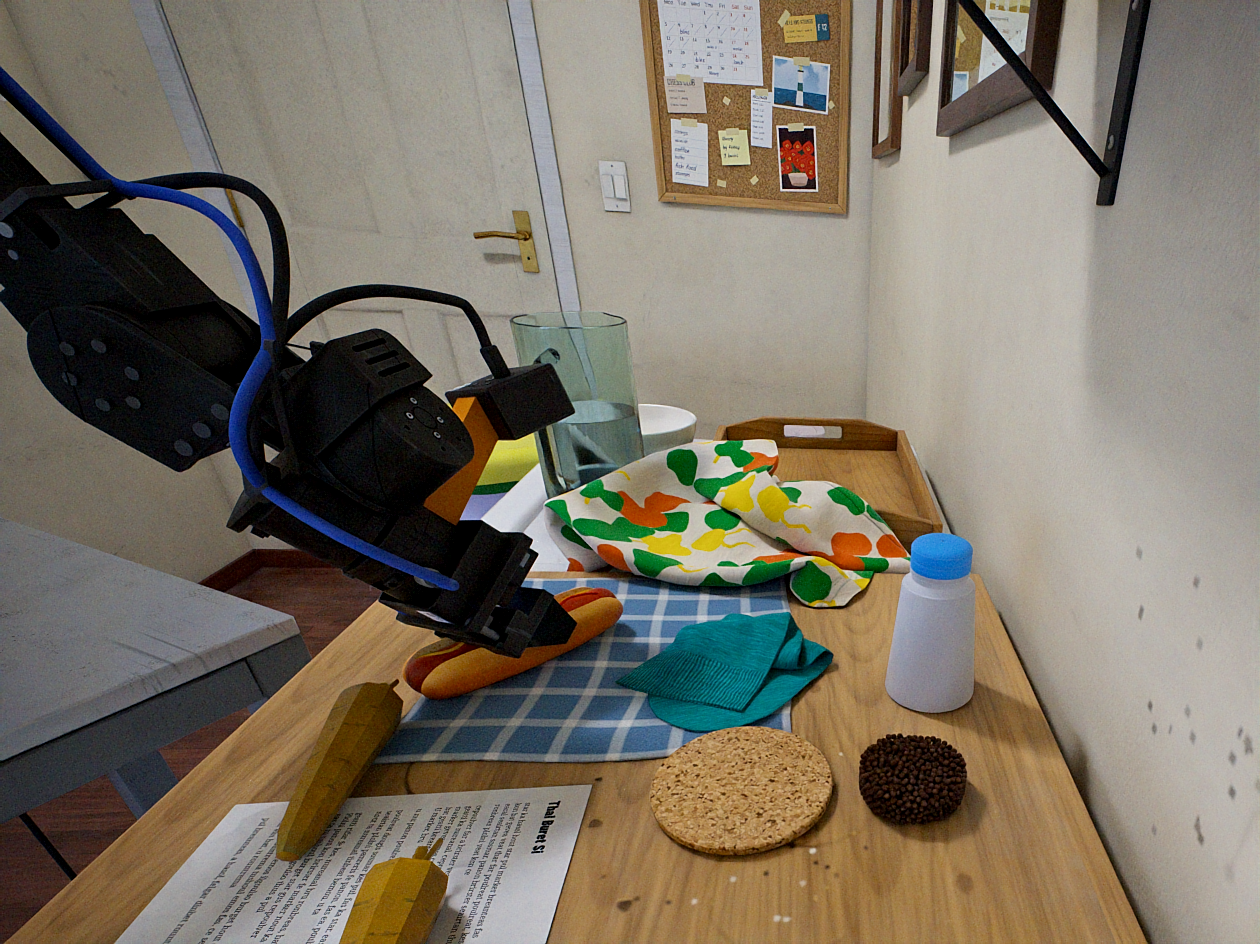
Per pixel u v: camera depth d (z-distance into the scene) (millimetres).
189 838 360
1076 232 477
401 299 2087
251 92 1825
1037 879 366
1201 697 328
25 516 1728
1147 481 379
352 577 415
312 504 376
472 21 1786
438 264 2050
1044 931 339
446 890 340
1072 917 347
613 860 362
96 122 1818
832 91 1917
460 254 2042
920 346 1166
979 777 429
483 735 435
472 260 2052
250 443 338
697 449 720
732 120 1929
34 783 424
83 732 439
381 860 353
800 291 2171
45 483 1774
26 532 621
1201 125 324
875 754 410
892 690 487
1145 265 379
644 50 1831
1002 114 659
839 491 697
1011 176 631
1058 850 383
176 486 2139
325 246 2002
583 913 334
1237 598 299
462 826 374
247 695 516
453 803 387
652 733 445
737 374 2279
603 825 381
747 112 1923
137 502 2015
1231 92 301
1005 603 662
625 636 541
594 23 1807
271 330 331
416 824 374
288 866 347
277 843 341
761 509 659
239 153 1878
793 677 501
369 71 1817
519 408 439
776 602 597
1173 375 351
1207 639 322
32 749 421
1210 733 321
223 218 332
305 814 352
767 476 662
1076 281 478
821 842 379
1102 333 436
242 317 387
